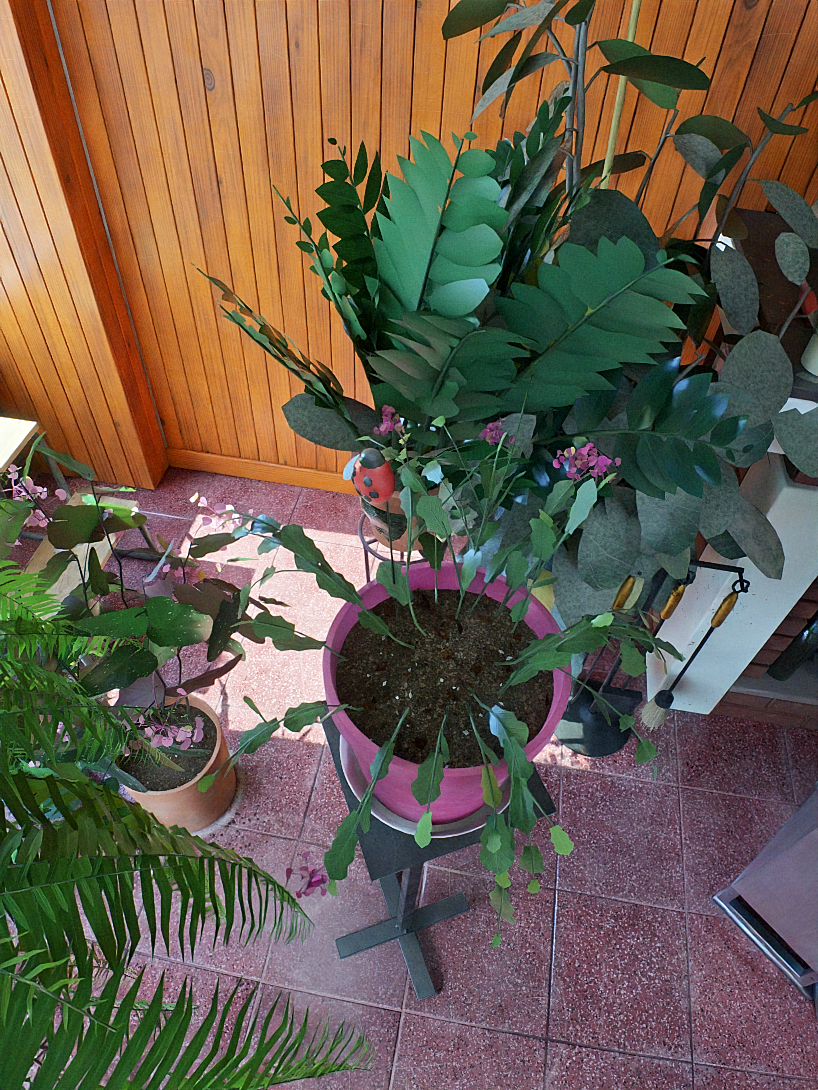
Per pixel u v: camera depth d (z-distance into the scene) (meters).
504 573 1.194
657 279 0.628
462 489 1.175
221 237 1.746
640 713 1.879
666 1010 1.422
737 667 1.695
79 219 1.657
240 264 1.795
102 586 1.200
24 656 1.095
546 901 1.559
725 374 0.990
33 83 1.400
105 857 0.501
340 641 0.676
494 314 0.874
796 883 1.303
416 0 1.304
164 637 0.978
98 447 2.216
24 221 1.647
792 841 1.295
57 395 2.071
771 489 1.313
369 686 0.654
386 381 0.942
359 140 1.515
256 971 1.440
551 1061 1.356
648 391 0.834
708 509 1.146
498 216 0.692
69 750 0.958
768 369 1.020
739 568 1.341
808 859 1.247
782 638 1.626
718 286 1.057
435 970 1.459
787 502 1.281
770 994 1.444
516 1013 1.411
